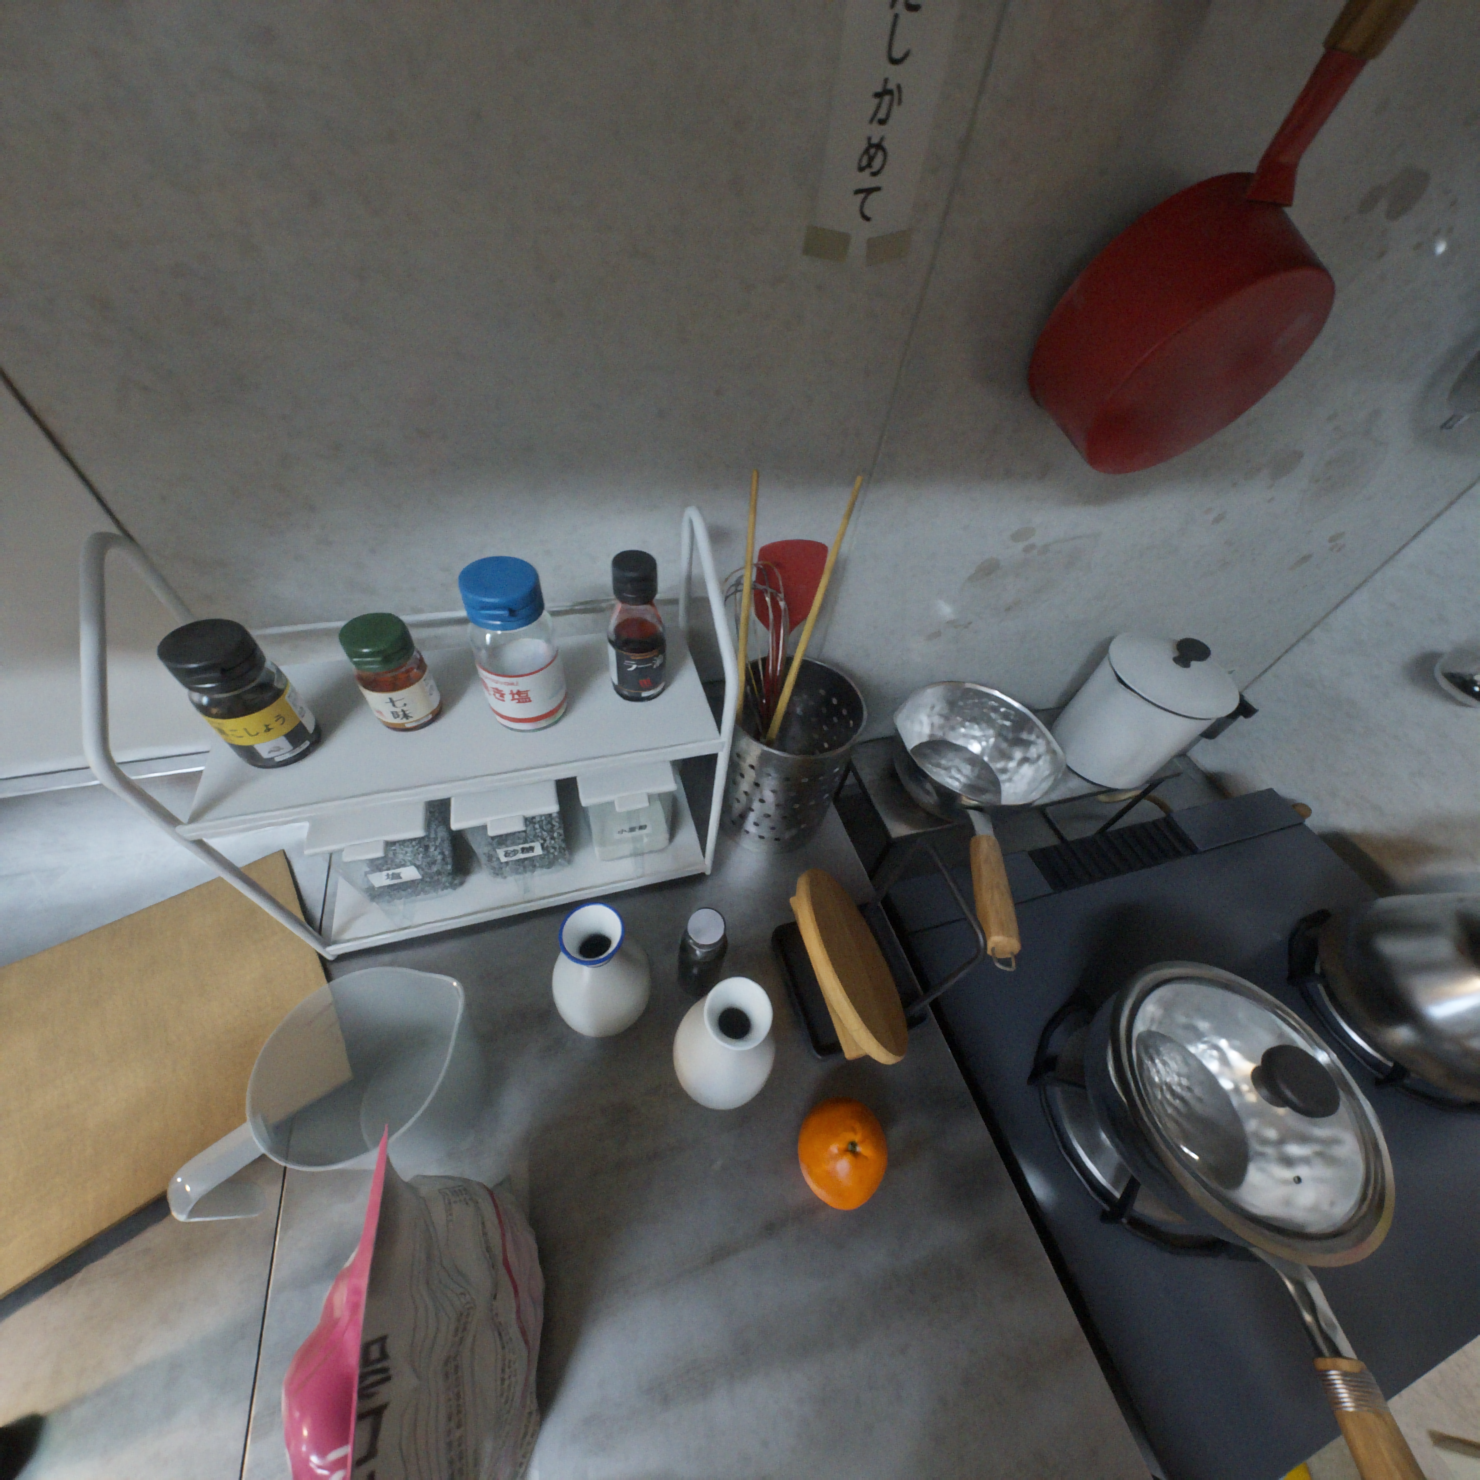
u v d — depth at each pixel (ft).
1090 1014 1.810
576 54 0.760
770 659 1.460
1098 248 1.135
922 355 1.194
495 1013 1.386
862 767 2.079
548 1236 1.143
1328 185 1.171
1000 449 1.427
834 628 1.743
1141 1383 1.293
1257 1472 1.226
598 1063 1.343
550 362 1.013
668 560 1.392
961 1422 1.046
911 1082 1.392
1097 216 1.091
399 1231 0.615
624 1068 1.343
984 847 1.581
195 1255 1.071
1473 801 2.285
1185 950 1.989
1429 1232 1.540
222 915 1.427
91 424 0.899
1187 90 0.982
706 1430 1.005
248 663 0.916
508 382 1.018
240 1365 0.993
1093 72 0.928
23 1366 0.966
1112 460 1.249
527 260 0.902
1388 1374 1.350
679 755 1.186
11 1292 1.016
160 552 1.062
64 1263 1.046
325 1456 0.505
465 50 0.732
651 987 1.321
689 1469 0.976
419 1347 0.601
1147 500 1.716
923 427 1.320
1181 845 2.263
